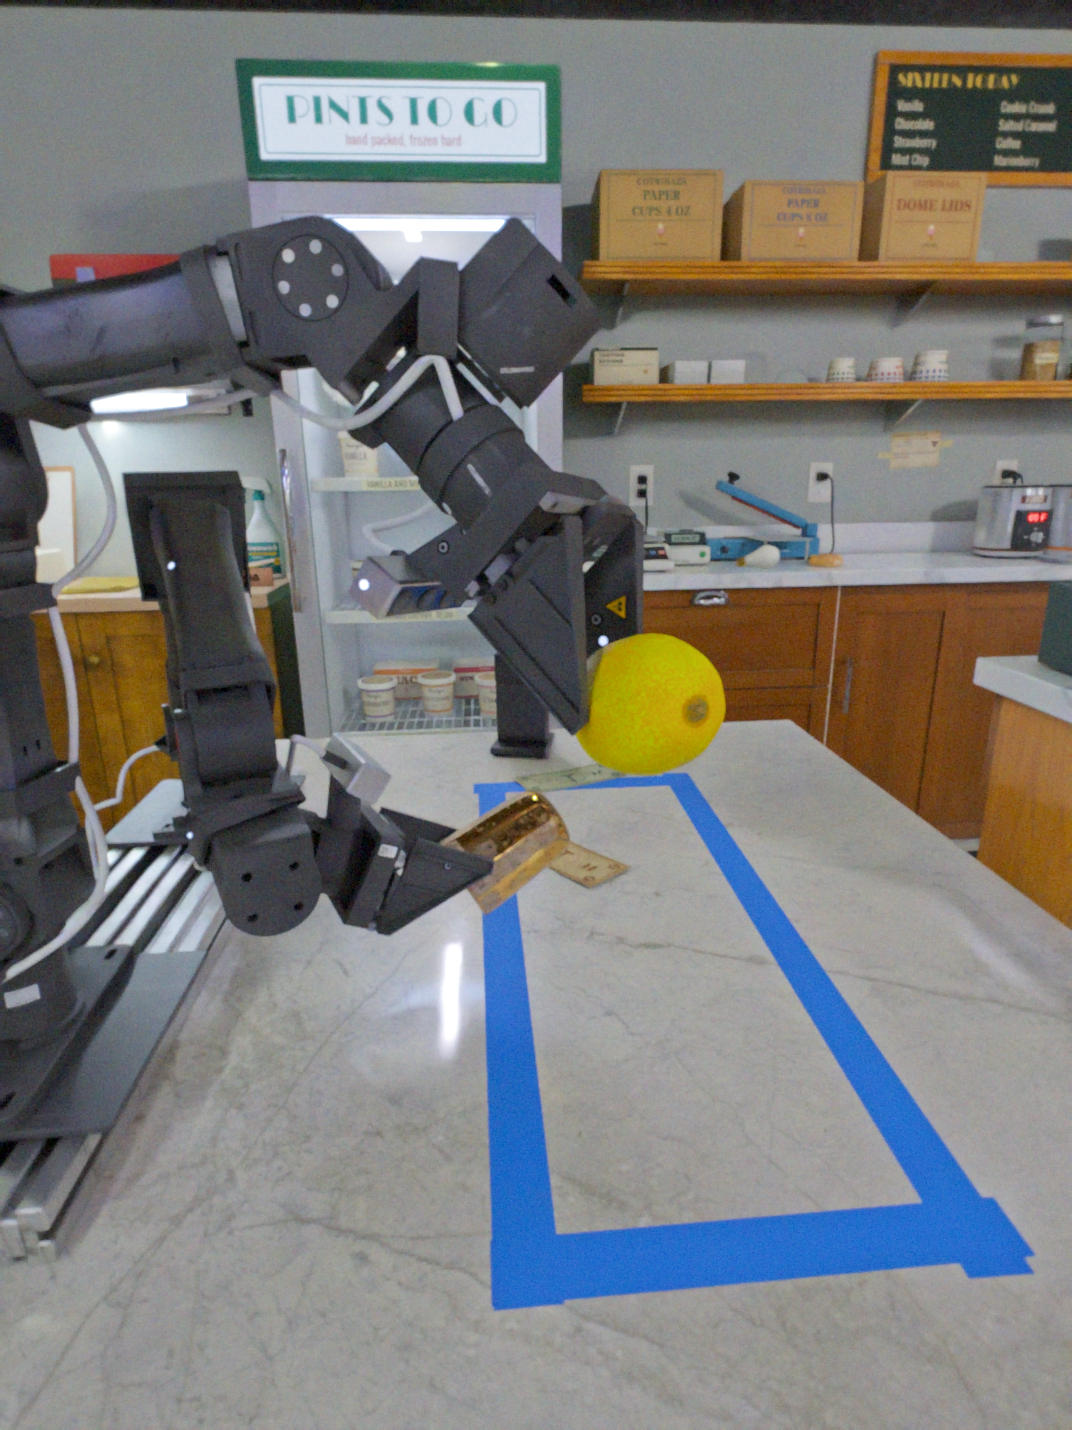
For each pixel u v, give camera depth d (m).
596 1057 0.588
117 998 0.591
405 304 0.372
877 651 2.063
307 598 1.740
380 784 0.559
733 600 1.965
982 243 2.161
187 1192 0.481
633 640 0.383
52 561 1.960
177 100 1.936
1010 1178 0.482
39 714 0.497
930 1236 0.446
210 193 1.997
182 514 0.606
